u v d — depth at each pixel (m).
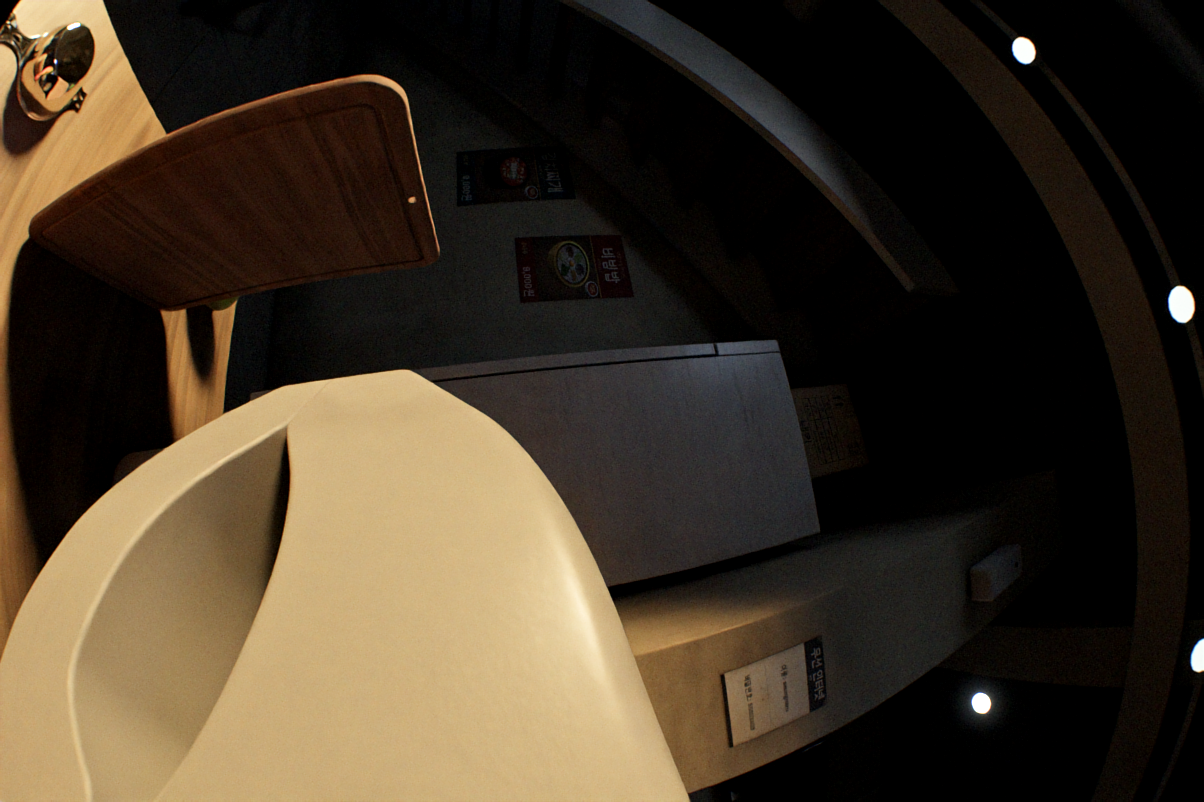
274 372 1.621
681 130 2.433
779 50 2.943
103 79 0.095
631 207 2.170
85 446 0.158
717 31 2.772
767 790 1.459
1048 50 0.504
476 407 1.124
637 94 1.986
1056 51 0.474
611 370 1.219
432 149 2.054
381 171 0.192
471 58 2.266
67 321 0.137
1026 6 0.464
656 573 1.104
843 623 0.686
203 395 0.333
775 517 1.205
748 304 2.097
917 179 1.382
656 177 2.208
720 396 1.264
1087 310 0.772
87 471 0.158
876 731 1.707
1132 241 0.520
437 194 1.983
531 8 1.798
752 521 1.189
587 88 2.204
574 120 2.227
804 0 1.464
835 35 1.471
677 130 2.425
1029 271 0.983
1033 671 0.880
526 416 1.143
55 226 0.093
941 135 1.174
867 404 1.972
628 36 1.368
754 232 1.928
